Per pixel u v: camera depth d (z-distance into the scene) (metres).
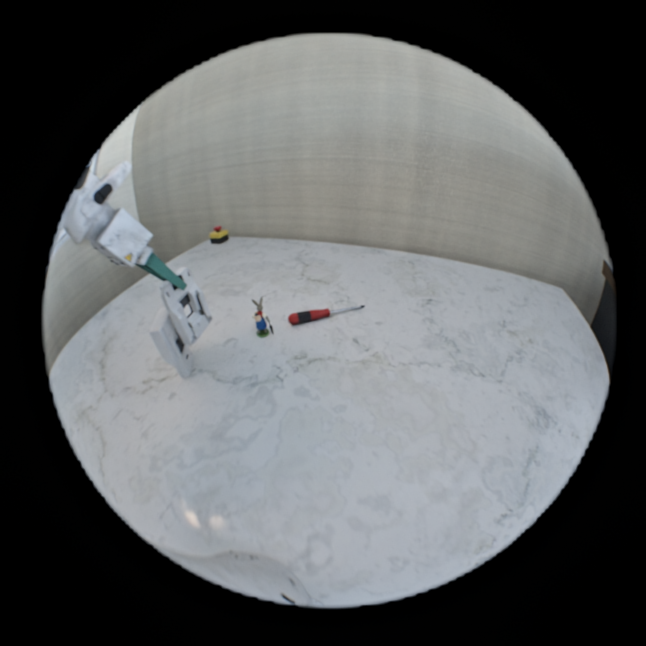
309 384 0.441
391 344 0.530
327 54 0.576
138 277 1.427
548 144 0.503
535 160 0.611
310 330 0.568
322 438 0.354
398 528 0.236
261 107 0.792
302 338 0.545
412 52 0.470
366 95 0.691
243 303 0.661
